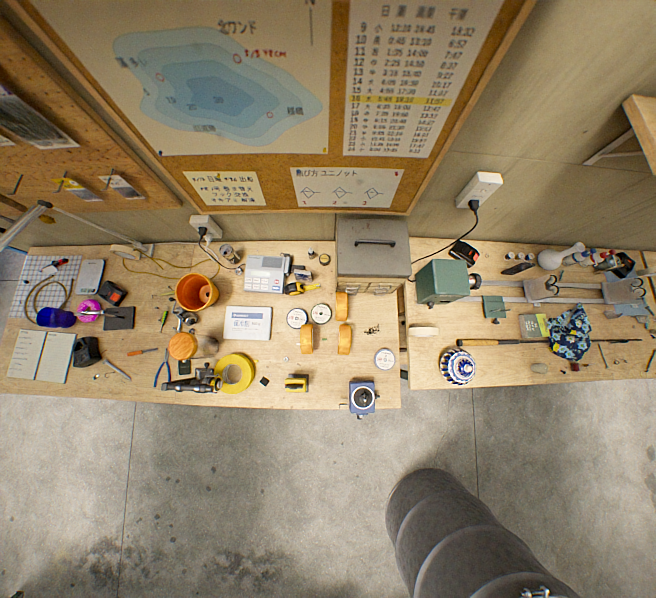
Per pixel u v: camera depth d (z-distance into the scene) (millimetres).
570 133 437
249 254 960
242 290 926
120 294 877
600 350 846
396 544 1115
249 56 317
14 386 815
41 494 1339
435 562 856
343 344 787
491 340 826
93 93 348
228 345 879
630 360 843
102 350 858
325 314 892
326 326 905
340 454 1465
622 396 1580
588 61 313
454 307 872
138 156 508
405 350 1402
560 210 706
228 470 1422
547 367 830
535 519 1391
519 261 923
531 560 769
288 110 406
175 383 693
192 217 762
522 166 537
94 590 1234
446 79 346
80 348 832
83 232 851
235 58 319
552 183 587
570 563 1333
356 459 1461
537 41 296
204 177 575
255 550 1322
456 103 385
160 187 591
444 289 692
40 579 1232
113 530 1314
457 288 694
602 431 1522
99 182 555
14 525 1291
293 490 1409
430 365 823
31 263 926
